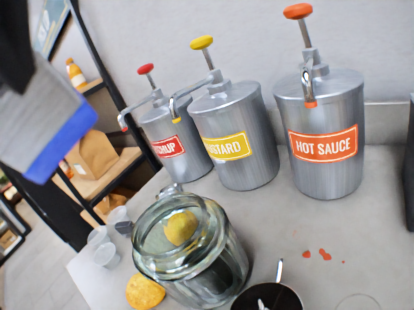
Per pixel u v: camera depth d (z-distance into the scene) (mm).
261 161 387
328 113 233
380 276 171
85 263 394
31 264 1888
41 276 1639
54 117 63
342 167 270
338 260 221
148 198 542
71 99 65
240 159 380
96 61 685
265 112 376
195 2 409
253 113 348
